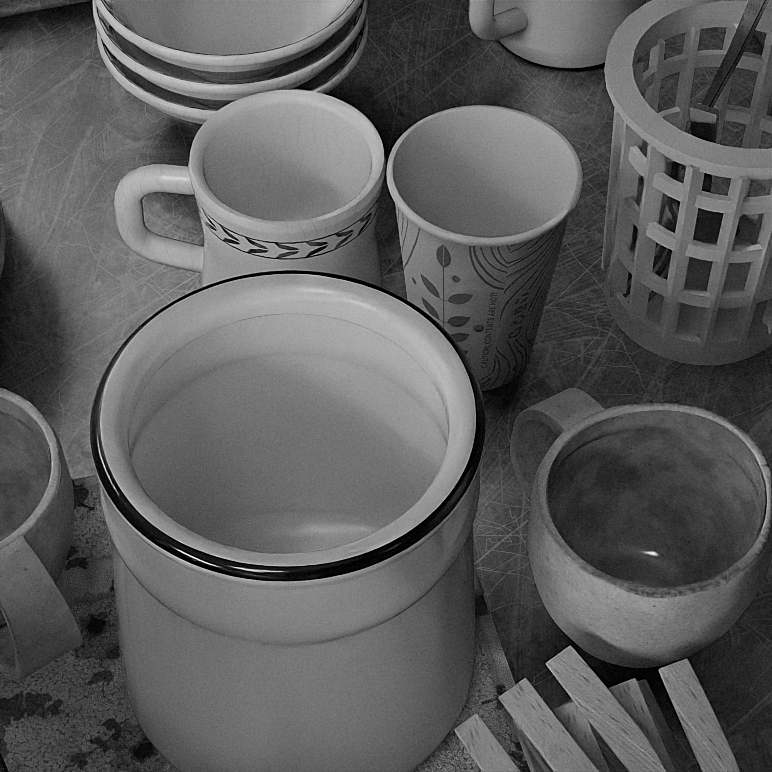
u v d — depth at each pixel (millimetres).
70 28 996
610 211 843
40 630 688
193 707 664
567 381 849
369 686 649
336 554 590
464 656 700
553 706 745
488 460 821
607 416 736
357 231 804
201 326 658
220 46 914
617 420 738
